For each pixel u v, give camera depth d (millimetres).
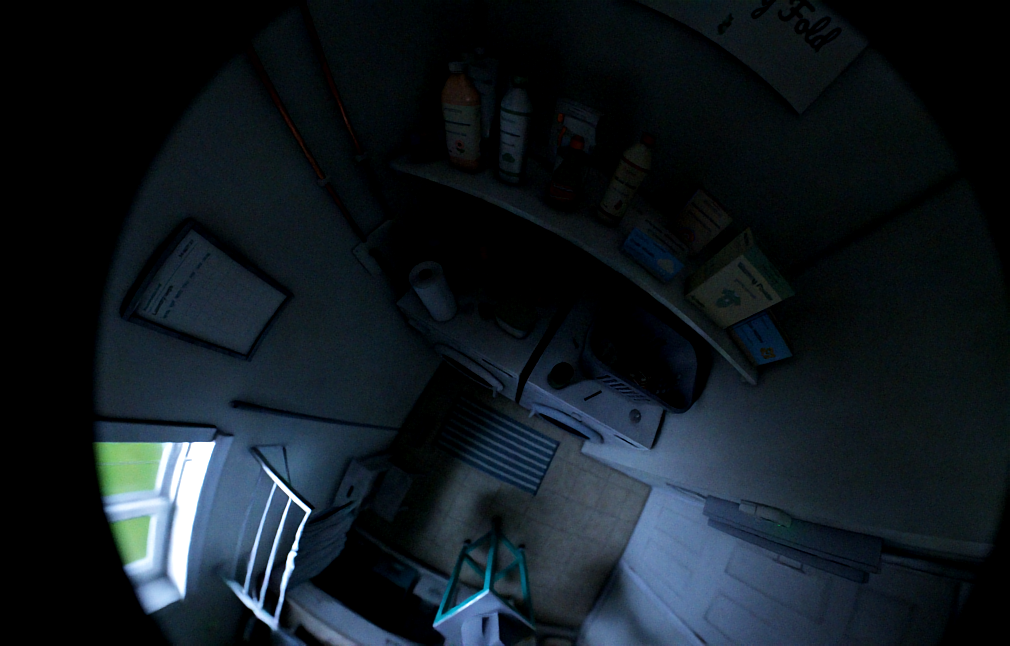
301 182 220
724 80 195
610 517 1734
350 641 412
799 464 329
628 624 1101
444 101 249
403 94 255
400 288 750
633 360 951
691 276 516
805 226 372
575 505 1684
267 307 293
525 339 840
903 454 128
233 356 235
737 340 542
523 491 1606
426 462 1458
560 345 874
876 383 209
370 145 302
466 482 1508
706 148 374
